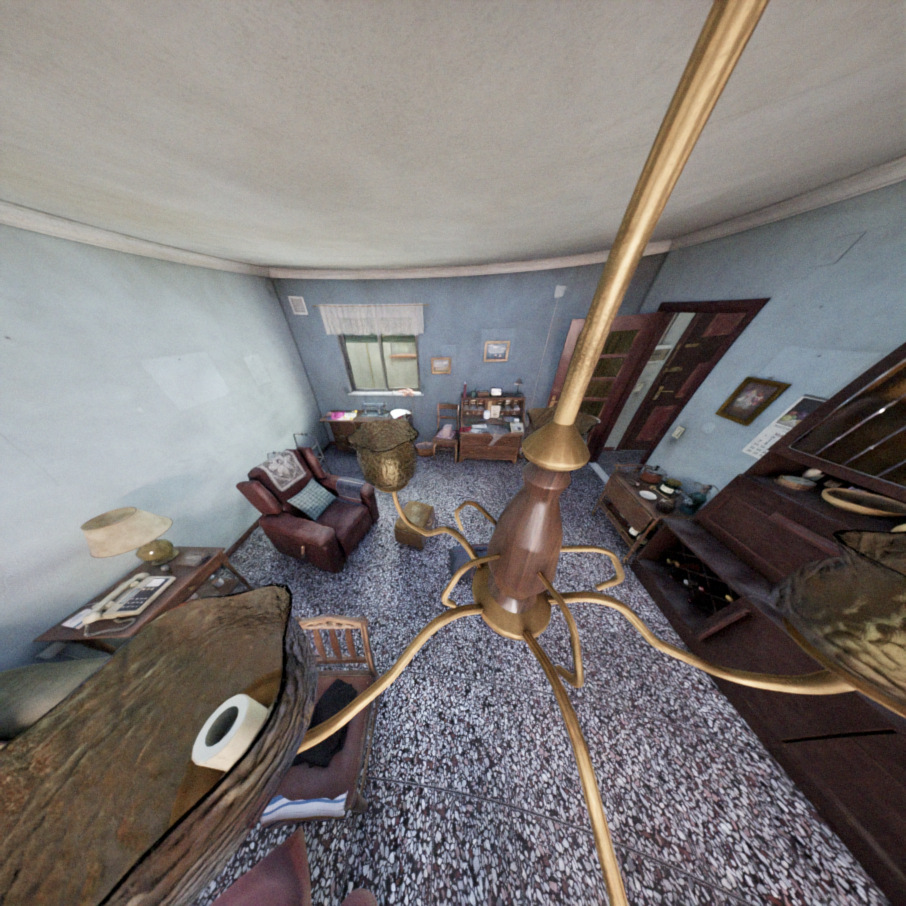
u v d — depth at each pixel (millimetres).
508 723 1631
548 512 202
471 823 1406
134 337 1983
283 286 3231
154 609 1705
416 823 1410
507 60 425
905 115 1044
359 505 2624
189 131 612
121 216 1438
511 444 3739
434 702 1700
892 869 1366
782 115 770
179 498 2228
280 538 2348
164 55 454
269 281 3184
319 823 1433
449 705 1688
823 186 1806
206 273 2475
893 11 558
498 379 3636
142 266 2065
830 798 1459
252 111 524
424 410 4039
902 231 1602
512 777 1495
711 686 1820
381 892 1316
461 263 2646
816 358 1741
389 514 3083
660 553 2256
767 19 478
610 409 3347
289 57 420
